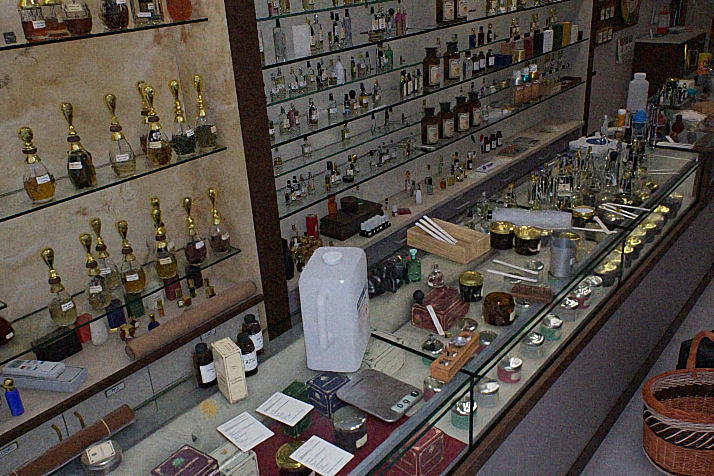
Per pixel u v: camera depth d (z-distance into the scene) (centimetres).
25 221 207.2
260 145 242.7
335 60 302.4
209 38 220.5
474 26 388.8
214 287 260.9
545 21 459.6
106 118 220.7
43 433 198.2
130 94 225.6
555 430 202.1
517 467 182.5
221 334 246.3
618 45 578.3
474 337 156.2
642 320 258.3
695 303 336.9
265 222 253.5
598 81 564.1
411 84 320.6
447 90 381.4
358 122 325.1
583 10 457.6
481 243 203.3
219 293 243.6
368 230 309.5
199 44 225.0
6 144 197.6
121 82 222.0
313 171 307.4
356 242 306.6
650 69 613.3
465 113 359.6
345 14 276.1
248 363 151.0
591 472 235.0
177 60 236.2
